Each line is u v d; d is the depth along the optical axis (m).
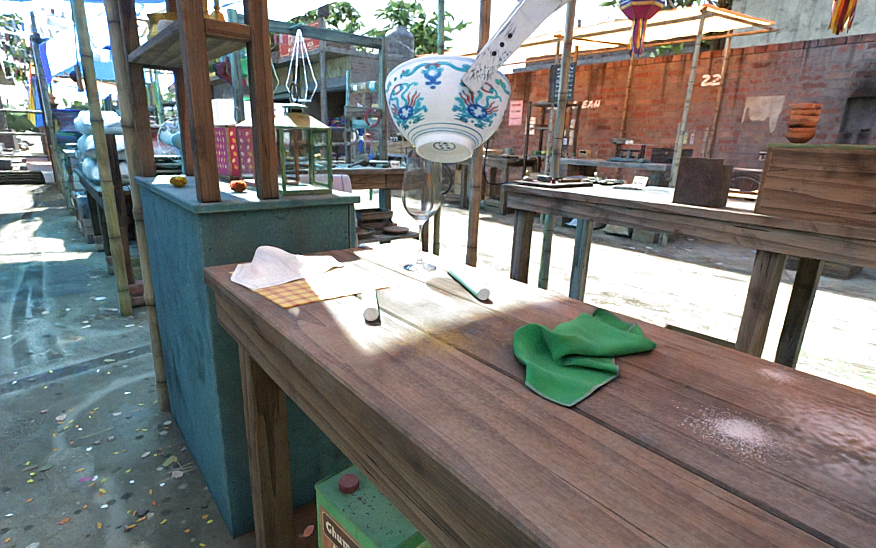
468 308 0.780
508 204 2.403
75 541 1.231
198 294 1.122
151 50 1.203
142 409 1.821
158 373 1.766
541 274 3.117
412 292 0.853
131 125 1.525
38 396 1.888
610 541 0.331
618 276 3.867
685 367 0.595
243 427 1.192
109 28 1.449
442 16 3.533
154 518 1.312
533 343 0.616
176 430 1.700
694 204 1.740
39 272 3.481
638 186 2.313
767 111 5.651
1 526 1.270
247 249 1.093
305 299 0.795
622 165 5.307
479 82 0.397
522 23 0.384
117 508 1.342
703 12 4.427
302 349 0.617
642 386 0.545
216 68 6.021
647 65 6.649
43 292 3.061
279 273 0.913
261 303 0.774
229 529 1.265
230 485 1.208
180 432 1.684
